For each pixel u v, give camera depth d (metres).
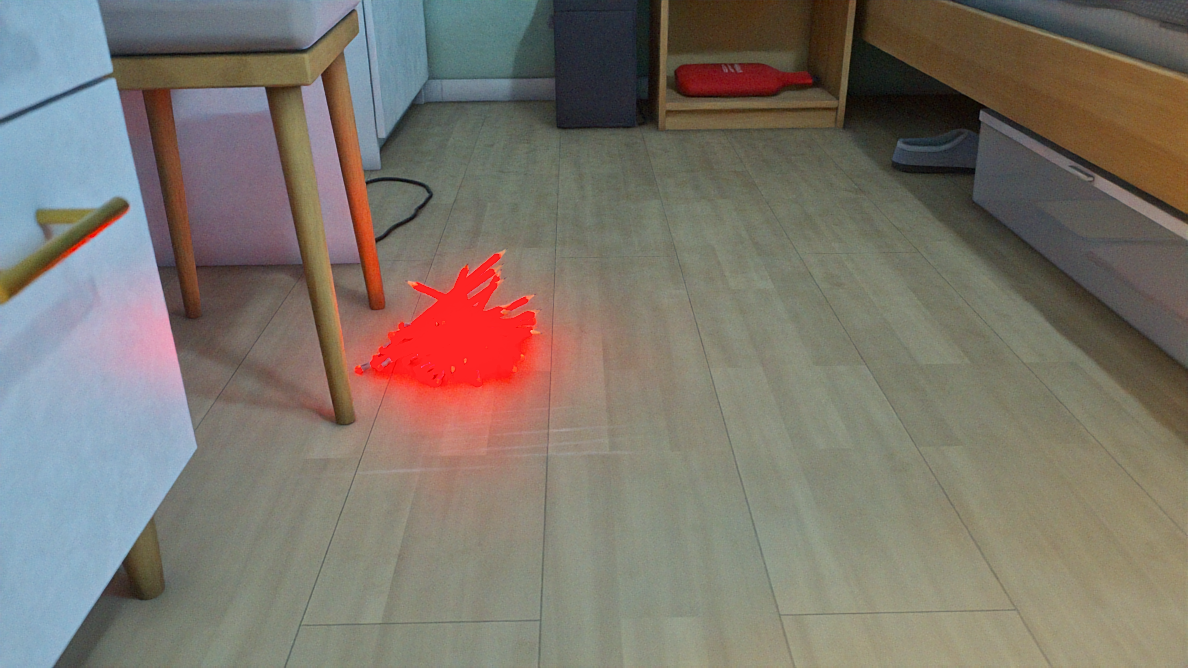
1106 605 0.766
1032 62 1.367
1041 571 0.805
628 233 1.588
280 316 1.296
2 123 0.517
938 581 0.794
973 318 1.268
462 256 1.497
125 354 0.647
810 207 1.705
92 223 0.523
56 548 0.558
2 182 0.511
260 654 0.726
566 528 0.864
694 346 1.200
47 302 0.553
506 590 0.789
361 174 1.220
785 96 2.263
